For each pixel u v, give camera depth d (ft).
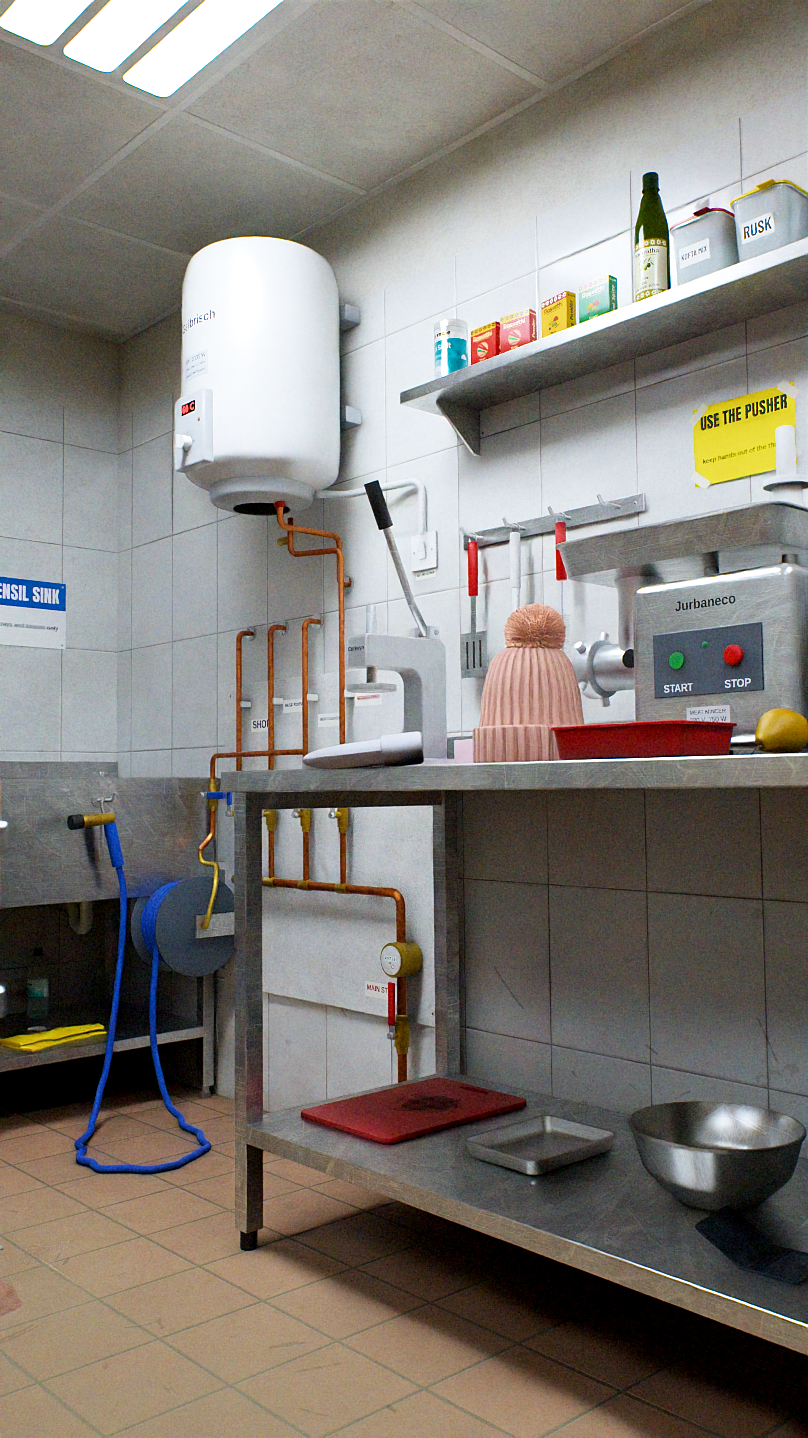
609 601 7.779
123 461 12.738
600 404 7.894
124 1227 7.662
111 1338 6.109
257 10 7.401
